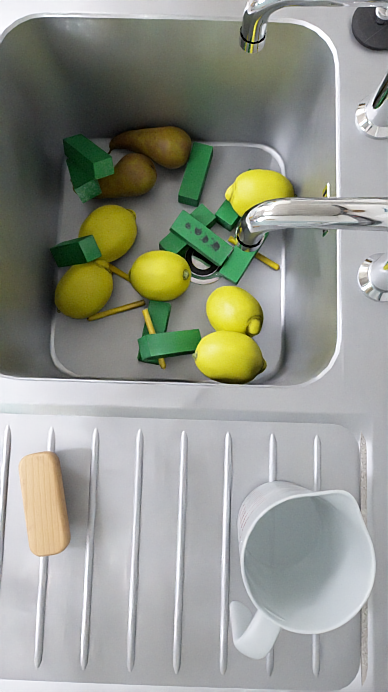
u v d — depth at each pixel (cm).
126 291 74.8
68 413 49.6
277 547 47.6
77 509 48.6
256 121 72.3
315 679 46.7
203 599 47.6
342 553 41.5
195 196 74.0
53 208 73.9
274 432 49.5
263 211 34.5
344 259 51.0
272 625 35.9
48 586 47.7
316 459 48.9
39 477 45.5
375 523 47.8
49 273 73.0
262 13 38.0
